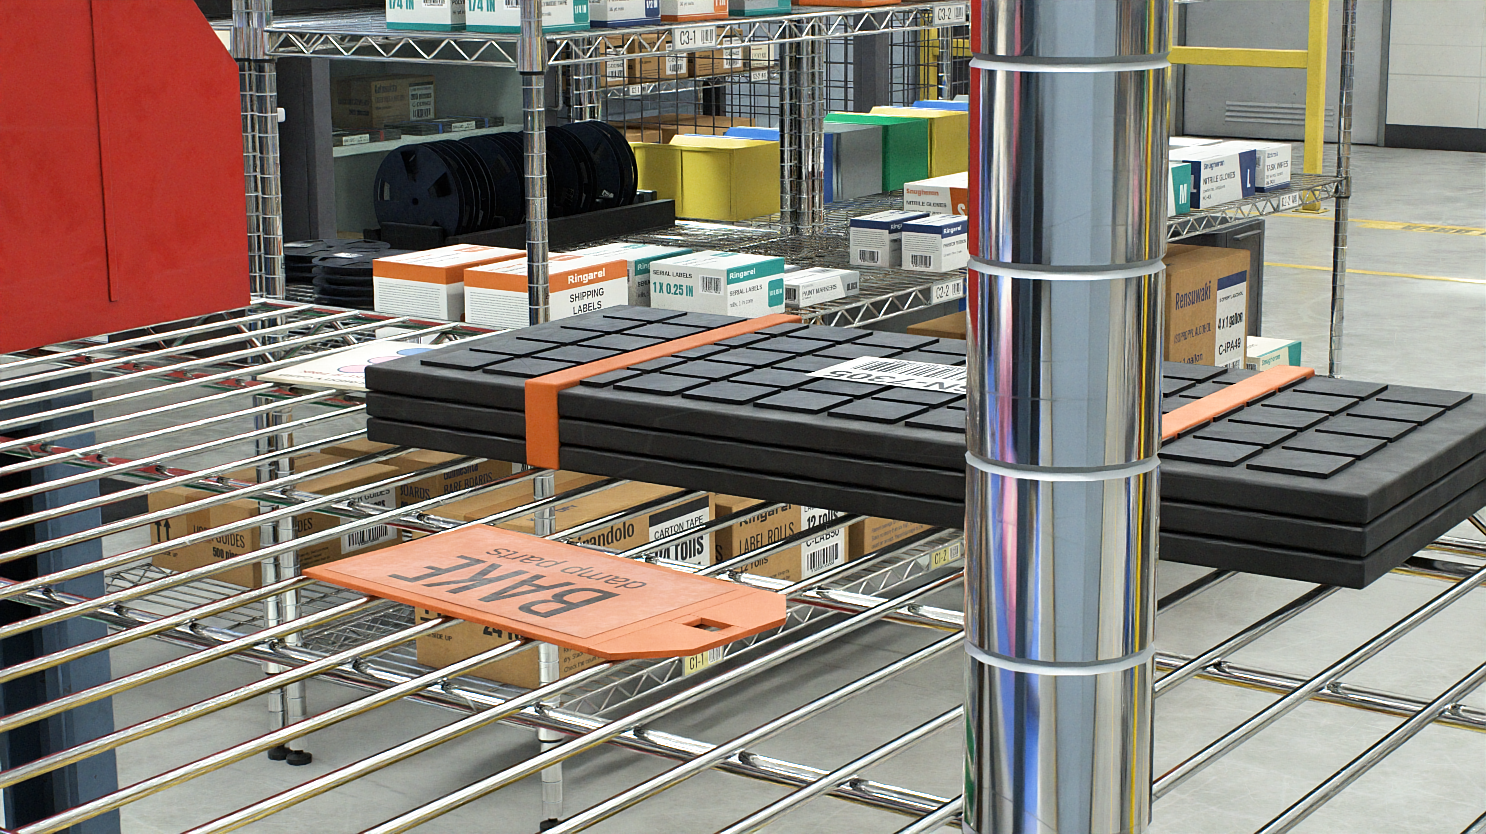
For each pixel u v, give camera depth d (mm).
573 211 4034
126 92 958
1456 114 10427
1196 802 3106
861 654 3714
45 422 1554
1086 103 301
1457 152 10399
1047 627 315
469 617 582
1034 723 318
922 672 3627
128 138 962
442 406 752
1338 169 4839
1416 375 5754
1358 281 7101
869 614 587
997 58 305
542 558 629
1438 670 3613
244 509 3488
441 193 3855
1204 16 11013
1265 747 3300
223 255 1010
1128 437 311
